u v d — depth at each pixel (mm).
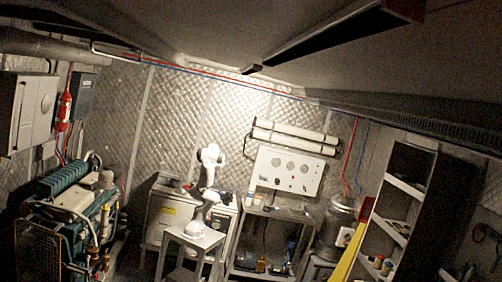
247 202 3365
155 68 3355
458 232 1949
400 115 1476
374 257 2604
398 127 2909
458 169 1981
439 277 1984
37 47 1739
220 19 791
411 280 2072
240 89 3442
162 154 3475
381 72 909
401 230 2352
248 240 3664
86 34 1984
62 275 1981
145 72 3353
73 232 1987
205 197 2642
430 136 2372
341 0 424
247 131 3503
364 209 2915
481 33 334
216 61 2387
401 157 2592
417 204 2560
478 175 1898
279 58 1027
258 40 977
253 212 3236
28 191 2322
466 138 976
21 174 2170
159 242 3049
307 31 662
